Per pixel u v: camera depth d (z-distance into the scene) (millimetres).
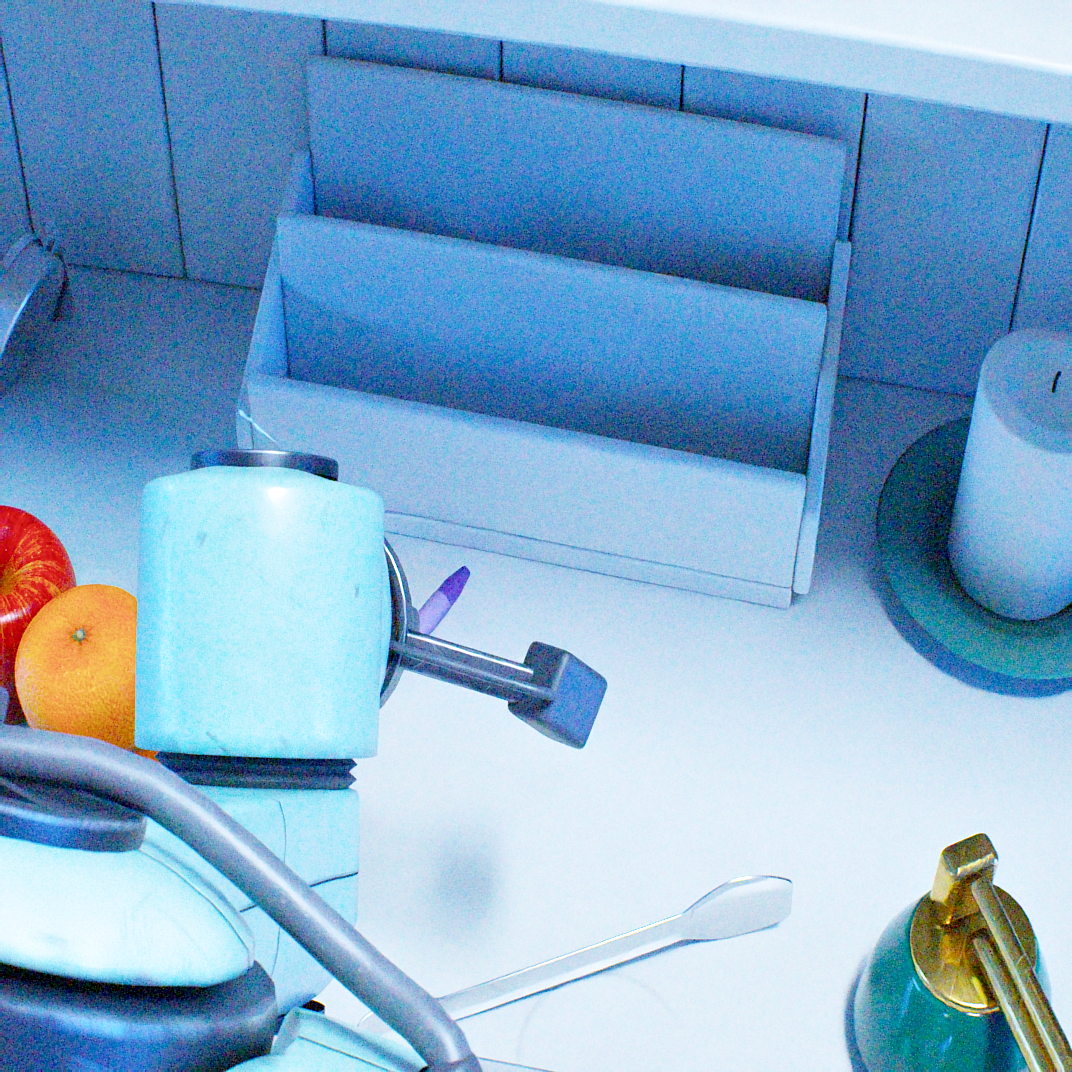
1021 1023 698
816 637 901
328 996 792
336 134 938
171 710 590
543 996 793
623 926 812
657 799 849
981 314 953
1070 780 854
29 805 234
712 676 887
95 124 979
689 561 902
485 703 878
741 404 913
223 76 946
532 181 930
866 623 905
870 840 836
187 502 591
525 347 920
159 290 1033
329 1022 263
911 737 868
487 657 698
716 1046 779
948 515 931
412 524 928
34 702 764
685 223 926
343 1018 786
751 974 799
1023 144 886
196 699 586
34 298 953
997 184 903
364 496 608
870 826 841
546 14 609
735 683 885
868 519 942
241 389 913
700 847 835
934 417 982
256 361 916
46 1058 211
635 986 796
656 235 935
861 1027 761
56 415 980
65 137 988
